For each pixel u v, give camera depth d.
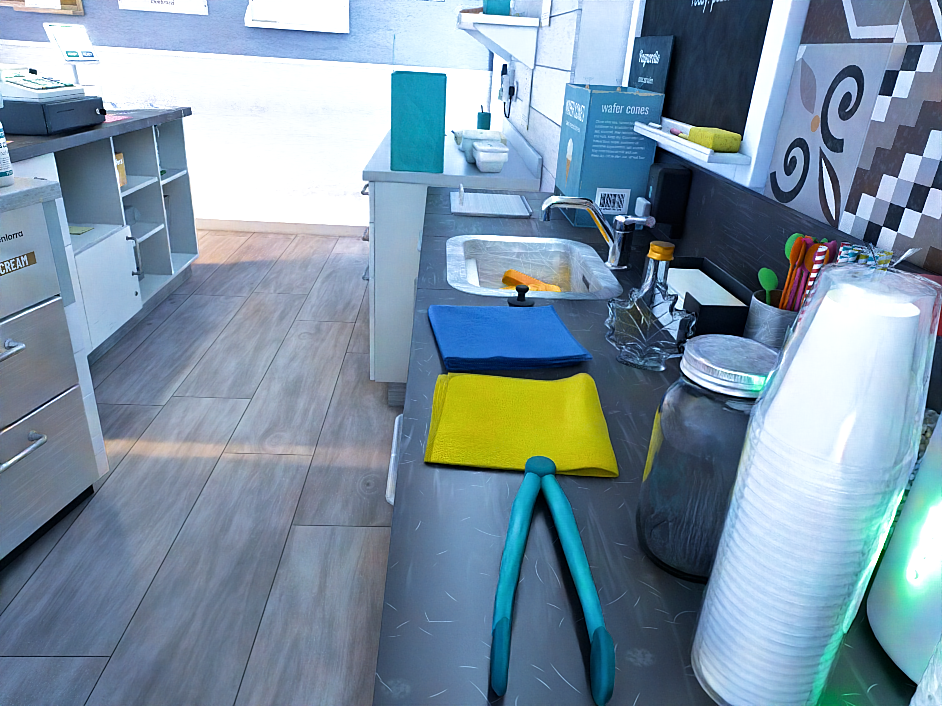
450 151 2.728
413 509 0.578
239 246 4.443
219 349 2.978
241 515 1.959
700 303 0.857
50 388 1.701
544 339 0.901
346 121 4.506
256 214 4.742
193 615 1.615
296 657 1.522
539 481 0.593
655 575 0.521
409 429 0.697
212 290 3.655
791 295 0.786
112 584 1.691
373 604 1.677
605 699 0.394
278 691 1.441
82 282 2.542
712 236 1.207
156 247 3.398
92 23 4.217
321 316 3.402
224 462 2.196
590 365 0.867
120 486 2.052
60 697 1.403
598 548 0.545
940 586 0.412
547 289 1.207
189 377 2.722
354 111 4.481
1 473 1.585
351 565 1.797
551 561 0.528
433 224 1.509
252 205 4.715
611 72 1.821
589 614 0.447
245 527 1.912
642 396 0.796
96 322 2.658
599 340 0.946
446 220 1.551
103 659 1.491
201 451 2.246
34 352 1.636
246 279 3.852
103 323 2.714
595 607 0.451
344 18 4.241
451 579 0.504
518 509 0.546
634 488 0.624
